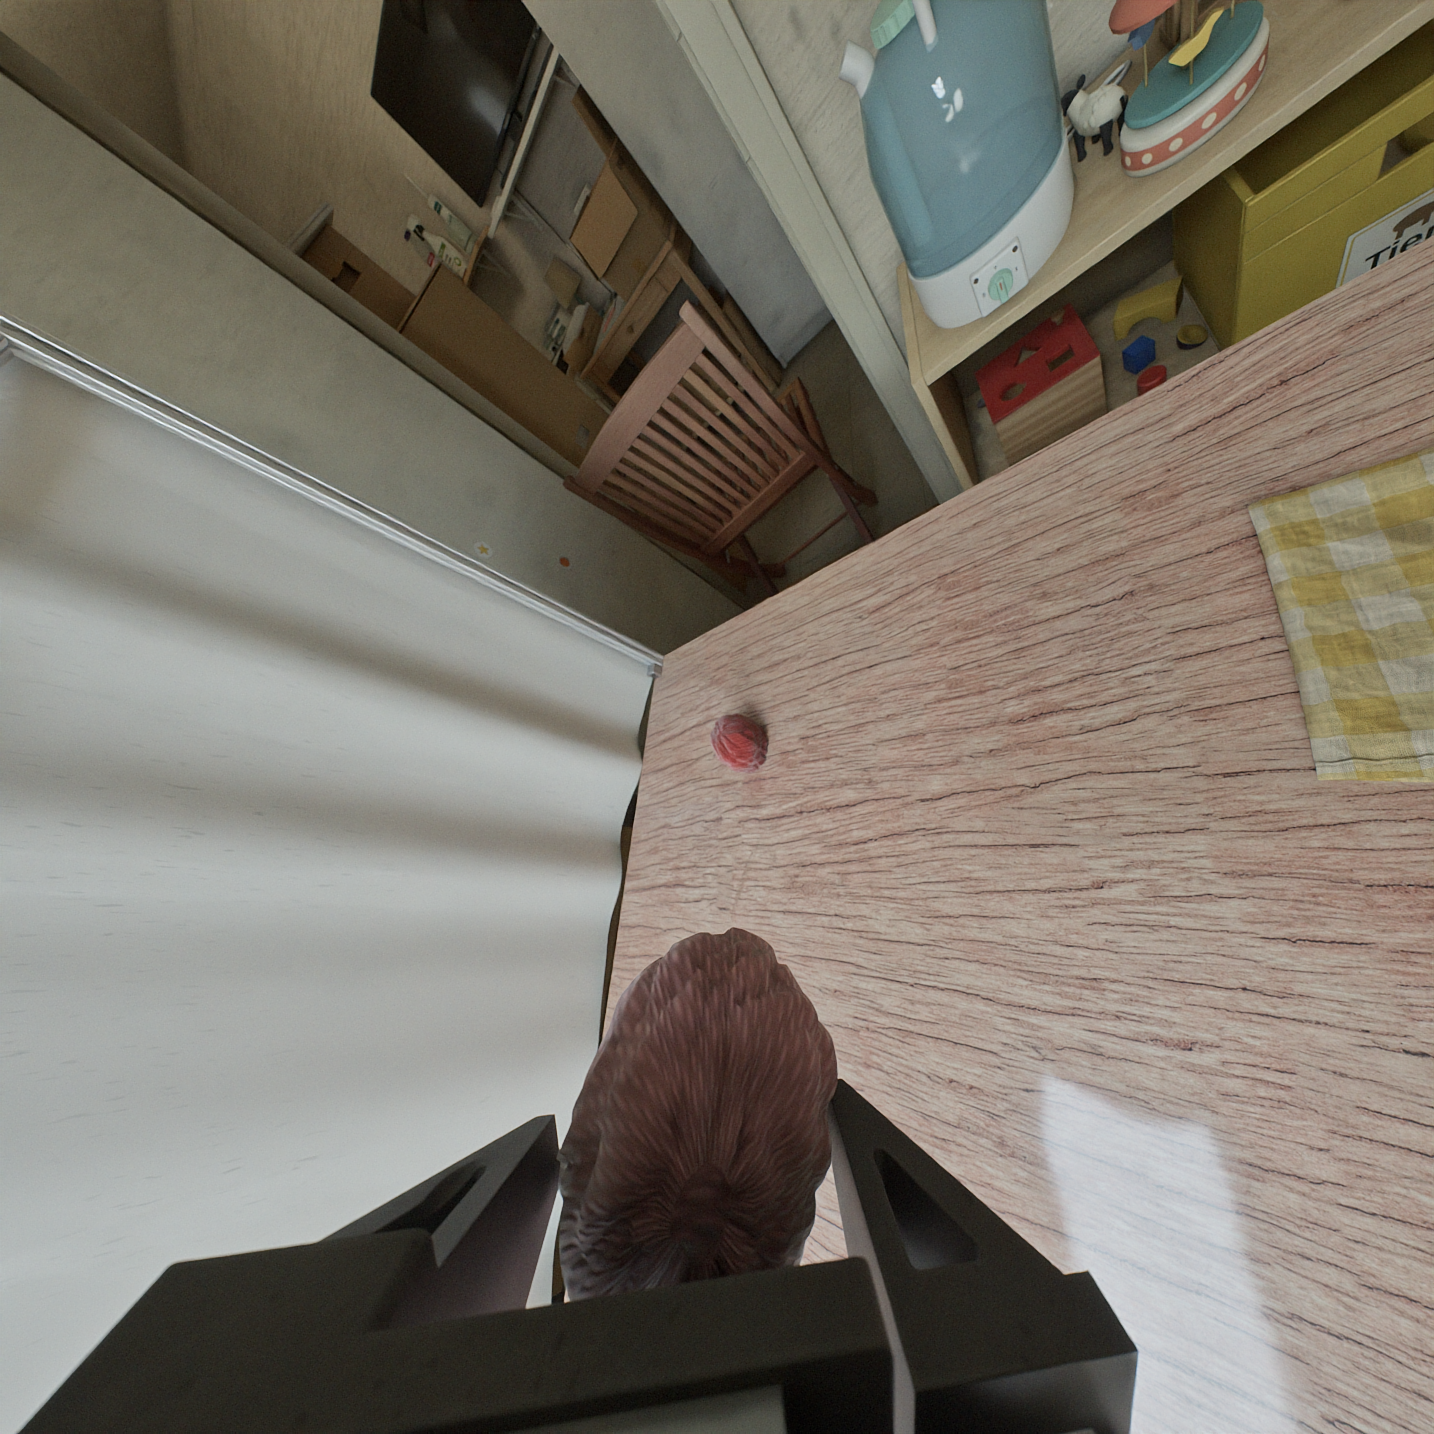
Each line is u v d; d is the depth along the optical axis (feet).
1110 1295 0.711
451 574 1.768
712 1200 0.238
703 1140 0.249
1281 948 0.700
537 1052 1.625
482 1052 1.509
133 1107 1.013
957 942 1.015
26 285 2.032
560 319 7.906
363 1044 1.311
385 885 1.431
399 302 3.823
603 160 6.480
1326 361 0.882
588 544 4.060
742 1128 0.254
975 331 1.956
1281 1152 0.644
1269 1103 0.664
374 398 2.992
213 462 1.337
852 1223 0.274
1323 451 0.845
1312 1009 0.664
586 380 7.951
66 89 2.345
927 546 1.419
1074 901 0.894
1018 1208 0.813
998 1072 0.893
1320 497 0.816
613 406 8.322
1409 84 1.827
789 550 5.963
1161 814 0.844
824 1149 0.278
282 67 5.888
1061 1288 0.213
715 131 5.317
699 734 1.961
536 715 1.916
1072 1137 0.794
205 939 1.155
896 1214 0.278
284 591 1.420
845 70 1.532
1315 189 1.544
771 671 1.757
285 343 2.691
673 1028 0.276
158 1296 0.166
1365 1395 0.552
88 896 1.041
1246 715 0.807
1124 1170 0.741
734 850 1.593
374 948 1.391
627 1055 0.282
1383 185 1.526
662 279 6.429
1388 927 0.641
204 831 1.176
